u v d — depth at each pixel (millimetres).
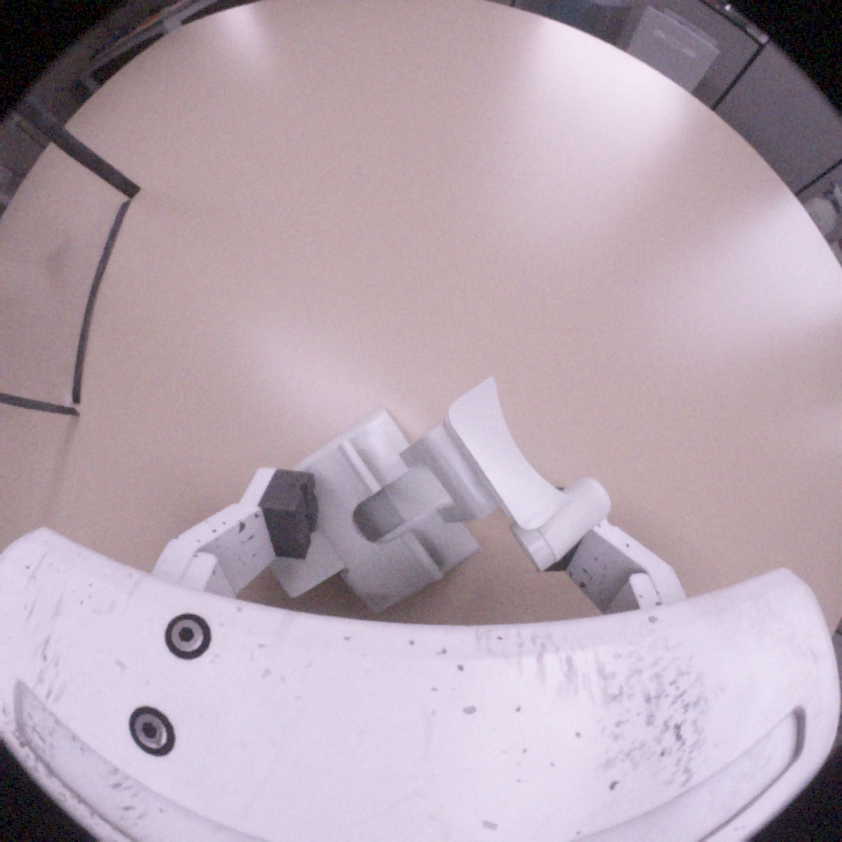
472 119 135
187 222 133
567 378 129
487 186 133
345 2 147
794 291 131
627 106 137
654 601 57
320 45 140
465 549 109
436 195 132
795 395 129
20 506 127
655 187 133
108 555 126
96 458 128
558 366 129
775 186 136
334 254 131
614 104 137
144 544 127
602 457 128
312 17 145
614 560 73
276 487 84
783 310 131
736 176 135
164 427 129
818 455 127
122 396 130
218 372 130
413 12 143
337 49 140
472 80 137
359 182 133
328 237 132
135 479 128
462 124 135
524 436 128
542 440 128
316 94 137
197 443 128
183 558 59
